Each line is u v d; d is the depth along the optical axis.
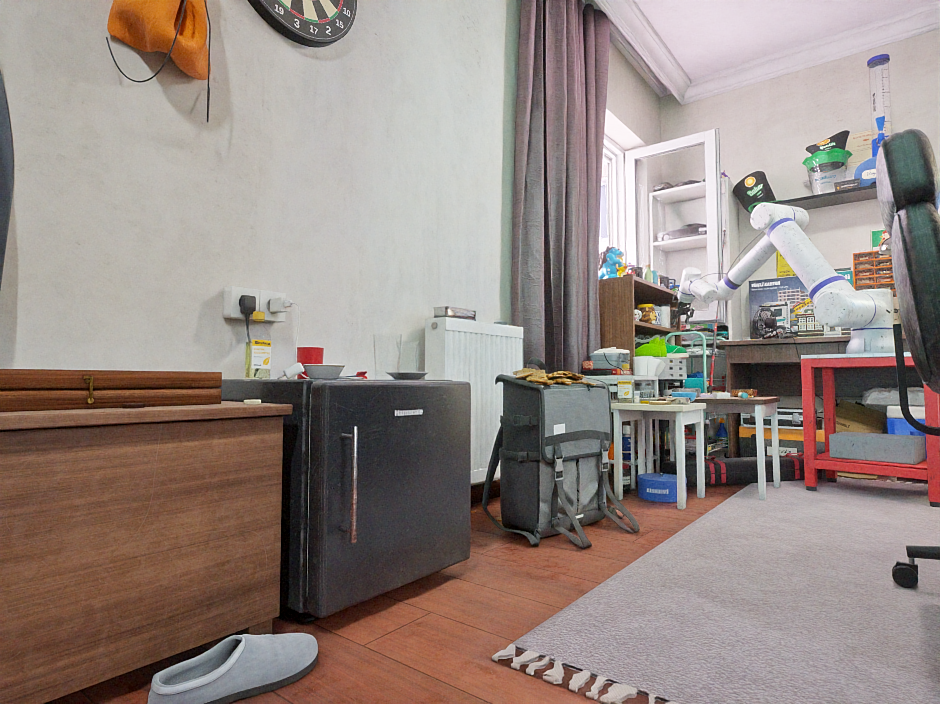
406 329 1.975
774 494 2.381
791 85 3.659
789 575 1.391
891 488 2.511
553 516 1.745
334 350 1.722
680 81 3.917
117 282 1.251
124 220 1.266
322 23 1.682
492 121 2.442
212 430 0.980
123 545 0.862
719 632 1.076
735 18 3.288
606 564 1.495
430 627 1.112
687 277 3.247
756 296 3.615
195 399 1.057
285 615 1.167
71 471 0.812
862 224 3.384
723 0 3.132
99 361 1.217
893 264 1.318
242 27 1.513
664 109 4.187
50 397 0.867
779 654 0.989
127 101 1.279
